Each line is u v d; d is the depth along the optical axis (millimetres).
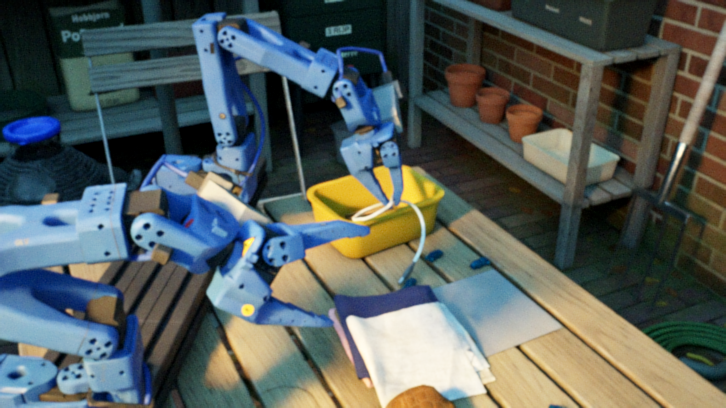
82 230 450
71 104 2534
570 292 818
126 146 2911
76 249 456
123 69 1365
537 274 851
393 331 731
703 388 679
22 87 2677
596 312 784
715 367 1664
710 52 1818
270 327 768
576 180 1942
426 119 3127
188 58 1402
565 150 2287
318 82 765
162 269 797
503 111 2496
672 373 698
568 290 821
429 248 904
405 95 866
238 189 577
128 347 515
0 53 2595
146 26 1377
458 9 2308
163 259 458
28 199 1758
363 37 2677
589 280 2039
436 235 932
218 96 783
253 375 702
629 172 2158
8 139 1772
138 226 457
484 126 2490
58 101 2654
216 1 2784
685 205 2002
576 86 2324
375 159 811
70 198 1799
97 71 1351
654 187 2098
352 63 2706
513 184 2568
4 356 556
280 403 668
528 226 2310
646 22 1839
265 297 509
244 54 757
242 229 524
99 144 3280
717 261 1939
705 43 1827
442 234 934
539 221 2338
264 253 499
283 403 668
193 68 1405
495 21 2130
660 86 1928
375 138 797
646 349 729
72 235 453
